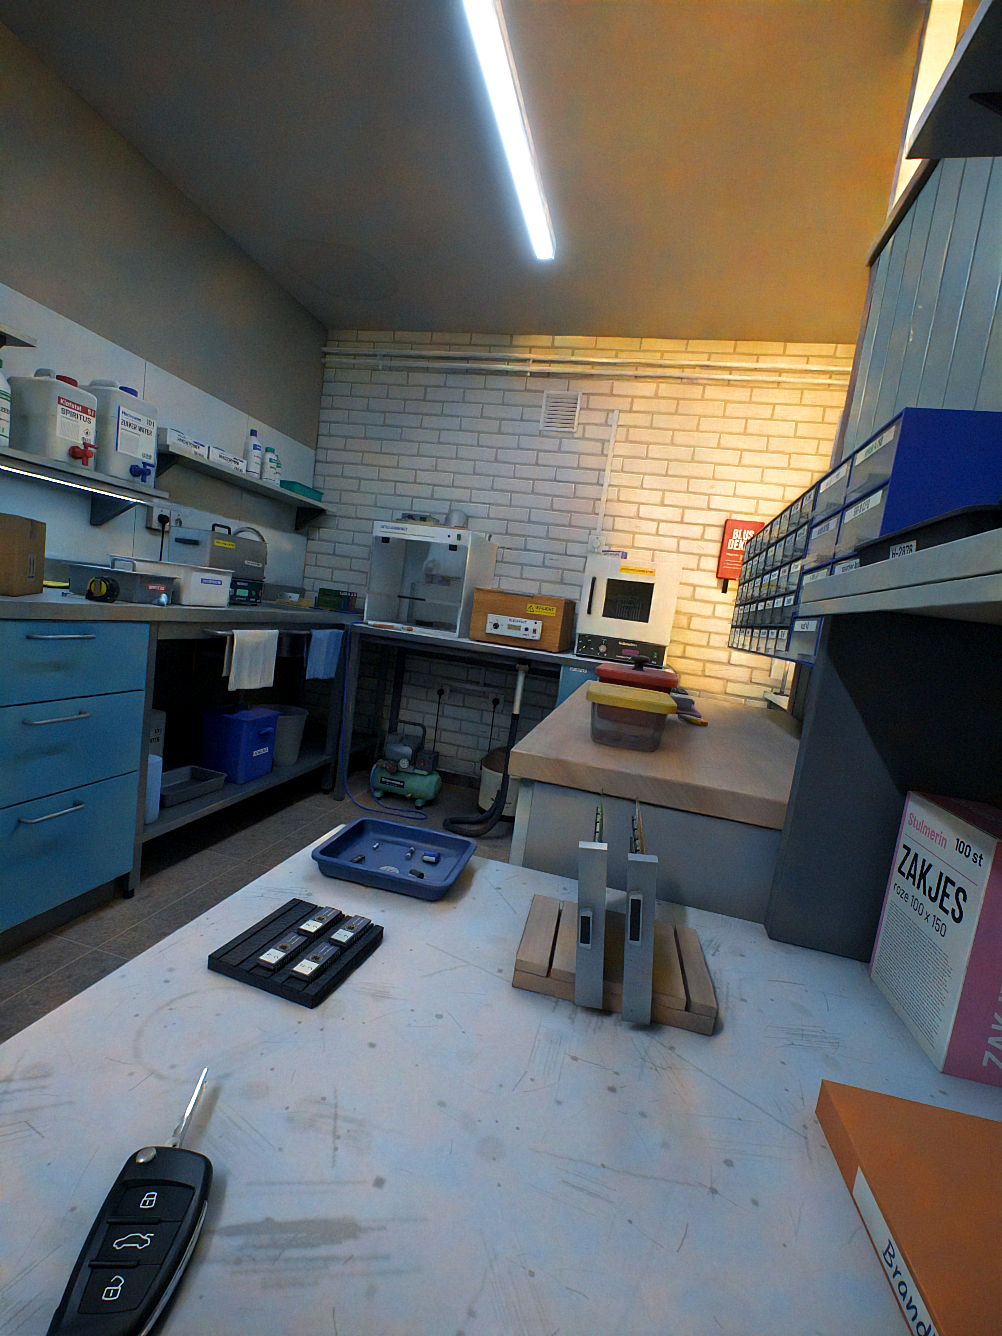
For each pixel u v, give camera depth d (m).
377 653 3.411
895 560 0.343
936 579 0.290
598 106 1.649
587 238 2.228
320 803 2.780
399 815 2.751
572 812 0.628
